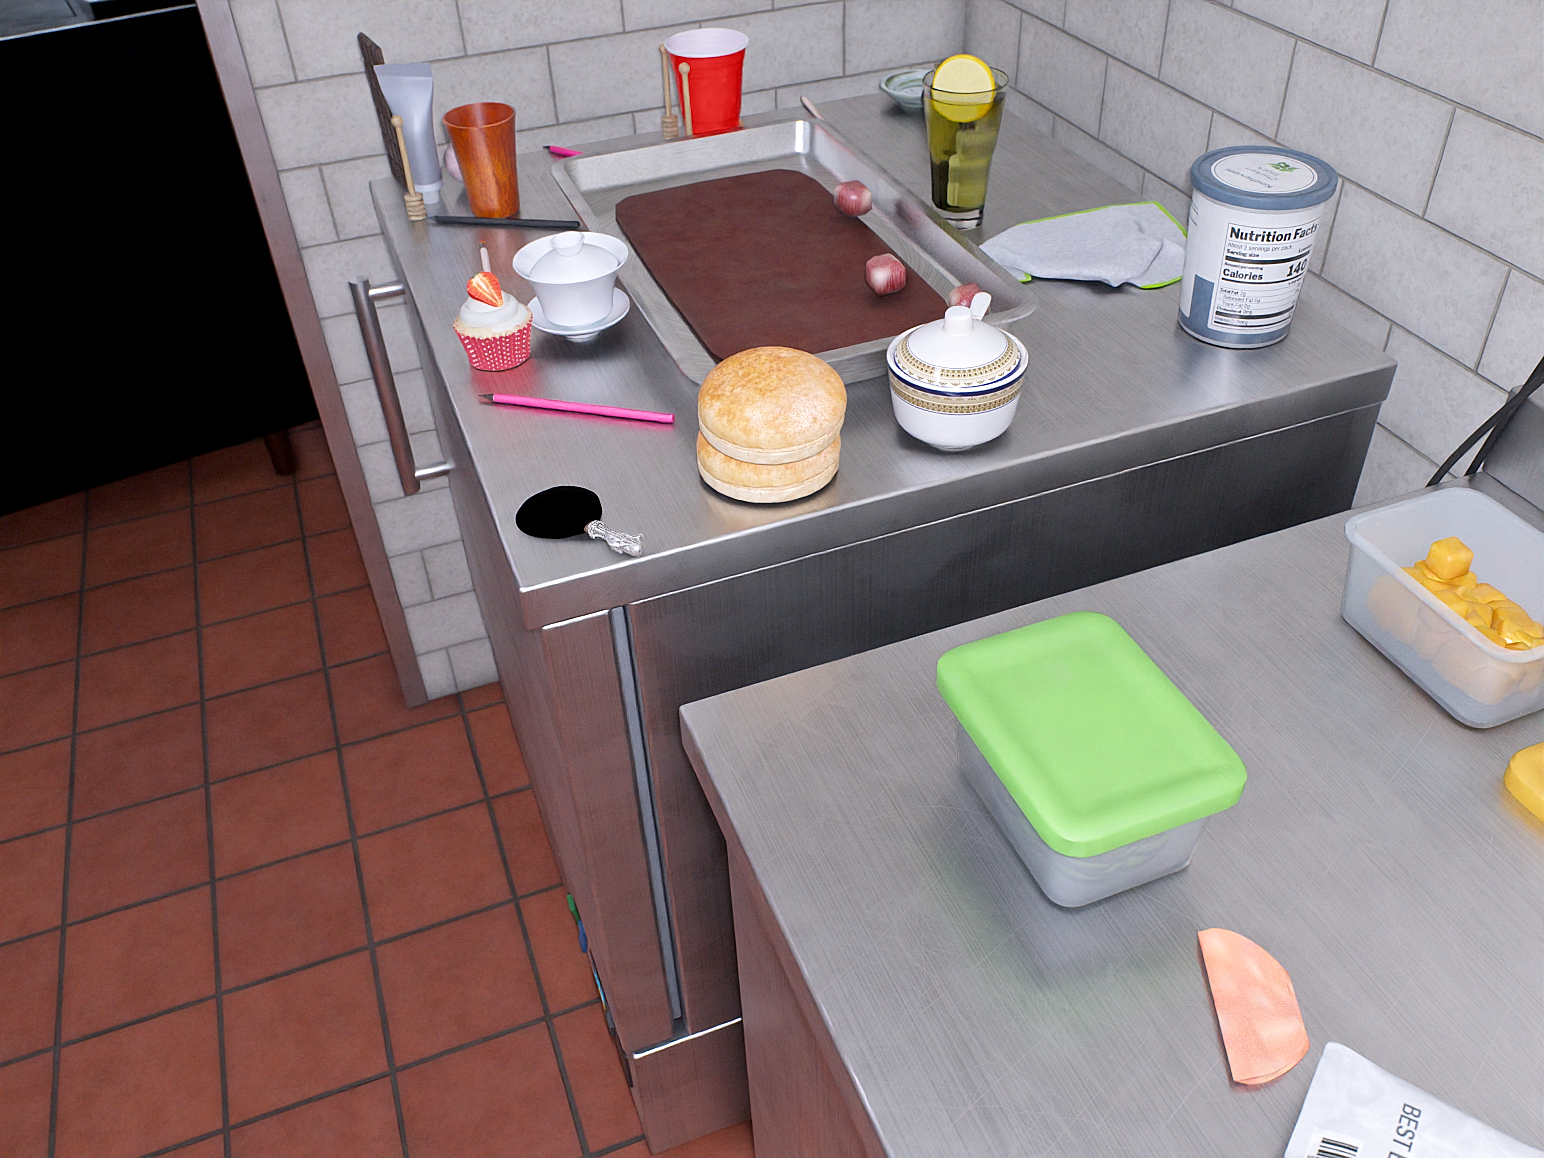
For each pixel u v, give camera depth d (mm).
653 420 1071
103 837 1946
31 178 2116
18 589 2420
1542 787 795
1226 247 1077
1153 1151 644
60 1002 1727
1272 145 1285
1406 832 791
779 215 1362
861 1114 677
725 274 1260
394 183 1490
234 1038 1676
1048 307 1201
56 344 2271
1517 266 1054
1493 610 895
